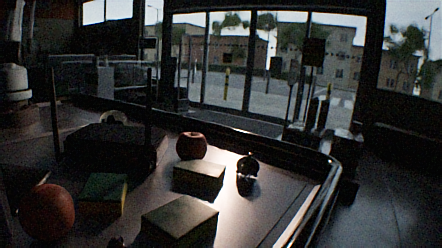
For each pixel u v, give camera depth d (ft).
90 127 1.818
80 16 25.451
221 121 14.728
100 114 3.117
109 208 1.062
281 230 0.971
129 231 0.972
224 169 1.381
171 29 18.245
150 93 1.246
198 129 2.304
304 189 1.307
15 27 2.179
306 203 1.143
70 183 1.325
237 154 1.930
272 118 14.702
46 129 2.182
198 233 0.923
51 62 15.736
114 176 1.253
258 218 1.059
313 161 1.590
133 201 1.183
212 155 1.777
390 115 10.045
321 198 0.995
